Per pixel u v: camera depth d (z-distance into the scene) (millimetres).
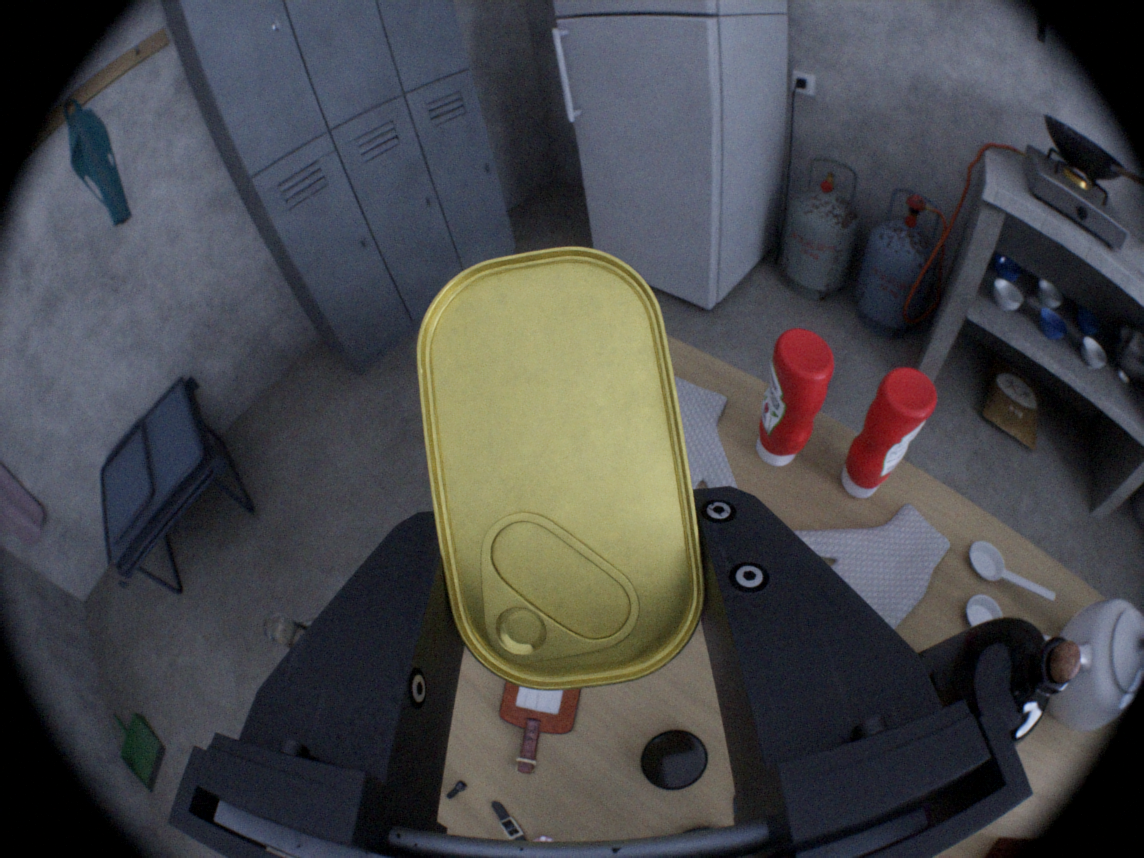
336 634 83
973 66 787
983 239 861
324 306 1503
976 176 1065
